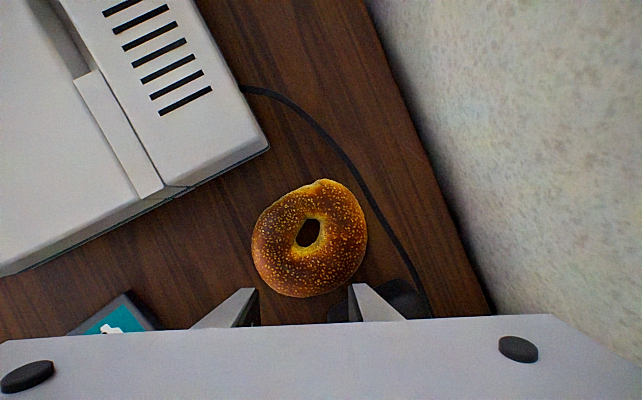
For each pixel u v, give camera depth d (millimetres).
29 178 206
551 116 158
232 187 274
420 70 264
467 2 181
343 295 284
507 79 176
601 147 140
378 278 285
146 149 210
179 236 274
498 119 196
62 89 205
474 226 289
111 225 245
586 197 159
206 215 274
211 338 64
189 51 208
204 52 209
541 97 159
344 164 279
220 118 211
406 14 249
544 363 53
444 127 266
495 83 186
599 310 184
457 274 288
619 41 118
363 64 276
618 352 185
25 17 202
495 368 51
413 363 53
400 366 53
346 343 60
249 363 55
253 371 53
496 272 286
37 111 205
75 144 207
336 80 275
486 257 292
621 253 154
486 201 251
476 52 190
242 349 59
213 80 210
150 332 67
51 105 205
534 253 219
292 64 273
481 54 187
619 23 116
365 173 280
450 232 286
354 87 276
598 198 153
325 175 278
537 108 164
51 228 208
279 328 67
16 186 206
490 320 67
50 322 271
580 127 146
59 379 53
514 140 191
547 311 234
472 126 226
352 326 67
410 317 222
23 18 202
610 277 166
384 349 58
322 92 275
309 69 274
